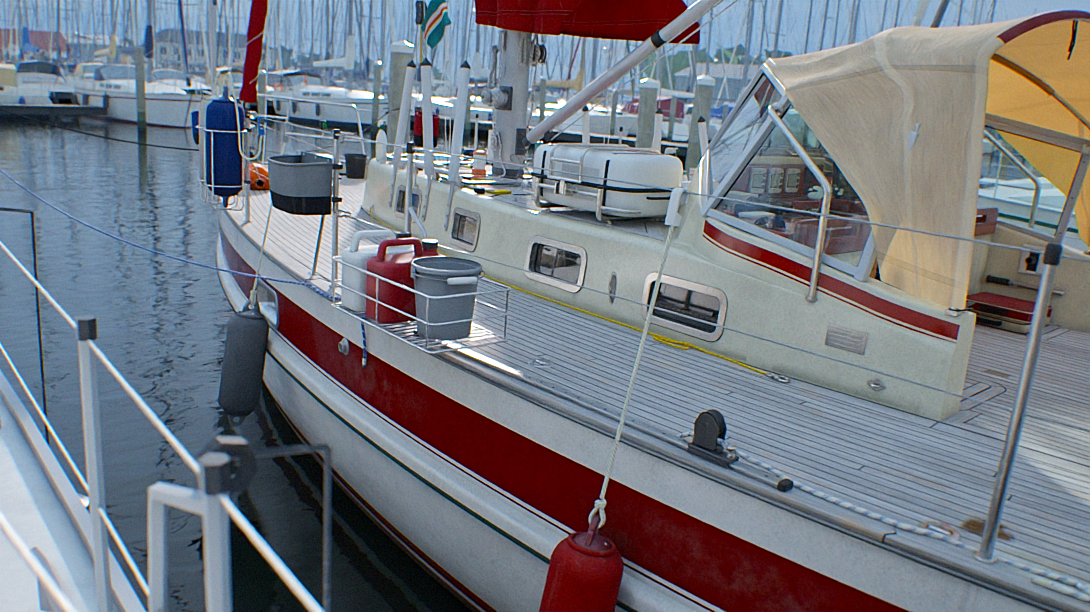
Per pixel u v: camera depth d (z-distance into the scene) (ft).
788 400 8.274
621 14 15.460
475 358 8.591
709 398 8.171
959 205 7.909
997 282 12.992
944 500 6.278
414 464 9.311
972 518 6.009
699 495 6.581
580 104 15.243
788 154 12.805
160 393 16.436
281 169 10.676
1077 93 11.795
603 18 15.915
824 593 5.940
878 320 8.313
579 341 9.769
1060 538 5.777
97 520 4.547
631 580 7.182
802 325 8.865
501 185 15.030
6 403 8.128
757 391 8.476
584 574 6.727
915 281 8.110
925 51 8.130
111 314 21.425
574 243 11.351
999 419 8.143
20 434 7.595
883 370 8.304
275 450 3.286
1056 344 11.280
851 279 8.468
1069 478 6.824
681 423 7.473
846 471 6.692
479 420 8.489
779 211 10.609
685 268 9.947
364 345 10.114
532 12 14.925
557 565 6.855
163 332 20.284
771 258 9.087
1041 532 5.852
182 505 3.099
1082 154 11.991
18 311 21.054
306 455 14.243
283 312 12.634
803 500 6.014
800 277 8.858
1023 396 5.034
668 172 11.414
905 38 8.607
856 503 6.139
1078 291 12.253
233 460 13.829
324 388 11.189
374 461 10.576
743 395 8.327
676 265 10.046
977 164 7.854
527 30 15.065
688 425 7.438
